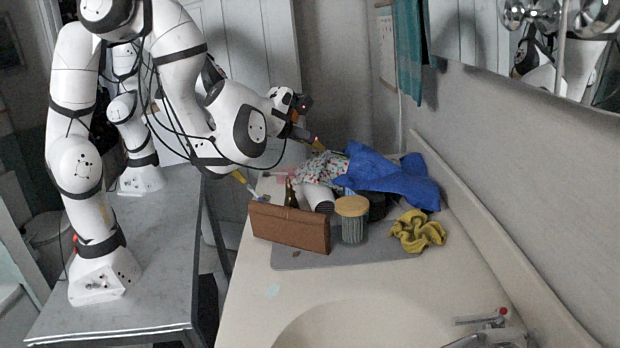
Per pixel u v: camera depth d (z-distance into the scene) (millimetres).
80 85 581
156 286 743
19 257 1233
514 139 518
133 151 1168
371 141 2011
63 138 597
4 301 1152
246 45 1516
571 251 370
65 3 2118
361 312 605
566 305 375
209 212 1578
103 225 681
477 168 684
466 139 728
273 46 1467
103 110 2696
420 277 616
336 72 1842
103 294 702
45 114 1922
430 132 980
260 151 673
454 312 520
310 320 590
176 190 1231
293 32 1410
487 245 610
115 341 619
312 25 1734
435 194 758
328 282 640
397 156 1165
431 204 747
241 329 548
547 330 388
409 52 779
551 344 377
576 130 349
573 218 366
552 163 411
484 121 627
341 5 1685
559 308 372
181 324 631
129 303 688
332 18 1716
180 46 589
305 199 955
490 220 601
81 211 632
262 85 1576
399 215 826
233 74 1616
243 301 612
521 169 503
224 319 572
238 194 1927
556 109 387
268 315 575
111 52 2752
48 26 1664
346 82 1865
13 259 1197
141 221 1038
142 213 1088
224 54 1577
